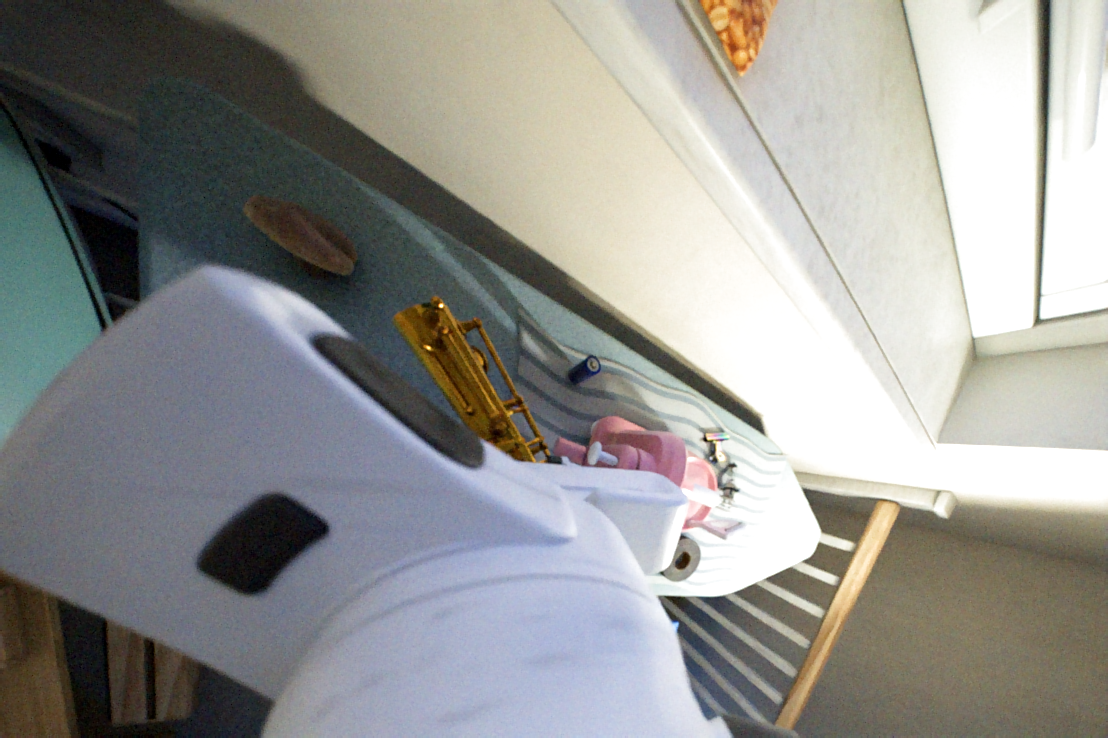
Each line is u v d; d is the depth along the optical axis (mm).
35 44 226
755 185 175
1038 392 414
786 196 189
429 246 251
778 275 224
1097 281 313
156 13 185
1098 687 1006
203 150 181
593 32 124
